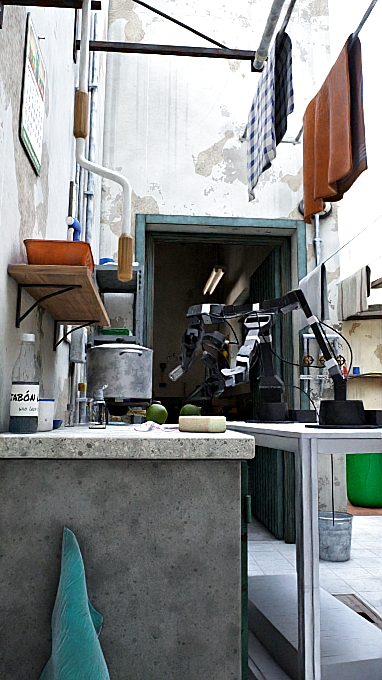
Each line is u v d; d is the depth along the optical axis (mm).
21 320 1360
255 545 3554
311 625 1230
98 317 1864
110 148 3714
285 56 1607
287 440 1367
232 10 3944
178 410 7921
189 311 1746
